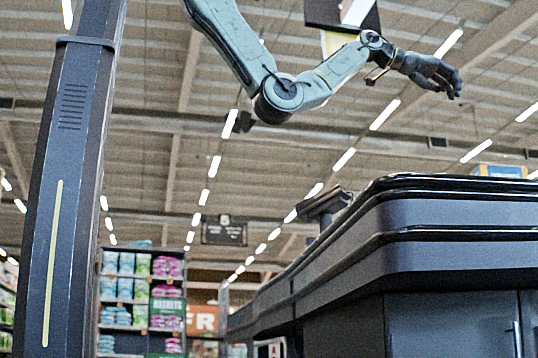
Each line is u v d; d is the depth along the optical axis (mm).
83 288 801
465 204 919
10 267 8528
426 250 879
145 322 6109
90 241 853
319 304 1313
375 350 1077
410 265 866
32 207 814
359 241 1017
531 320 1120
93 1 996
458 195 917
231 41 1159
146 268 6356
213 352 16546
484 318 1095
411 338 1040
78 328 772
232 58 1160
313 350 1487
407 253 874
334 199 1608
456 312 1085
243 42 1169
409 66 1330
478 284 1060
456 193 917
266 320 1994
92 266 941
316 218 1653
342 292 1123
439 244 887
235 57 1162
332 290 1203
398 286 1024
